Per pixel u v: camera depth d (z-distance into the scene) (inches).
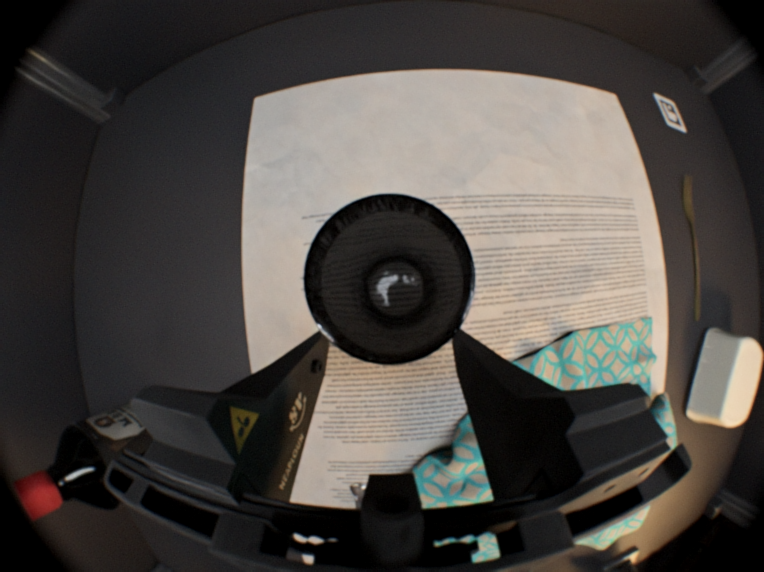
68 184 9.28
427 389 9.33
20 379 4.95
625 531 6.11
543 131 9.57
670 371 8.80
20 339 5.53
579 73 9.65
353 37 10.17
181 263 9.96
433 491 7.93
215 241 9.92
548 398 2.14
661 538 7.83
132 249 10.17
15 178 4.55
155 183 10.27
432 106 9.80
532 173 9.51
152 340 9.89
